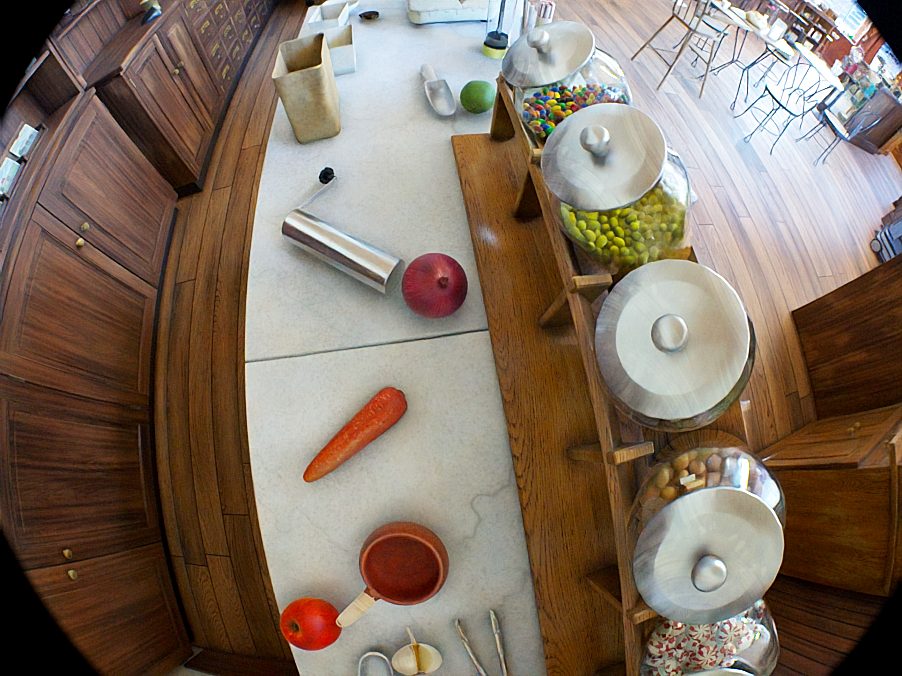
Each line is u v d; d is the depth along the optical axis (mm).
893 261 816
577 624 337
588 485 395
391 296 466
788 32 3128
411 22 692
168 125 1139
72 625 336
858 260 1775
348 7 676
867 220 1983
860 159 2394
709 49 2477
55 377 633
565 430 415
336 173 525
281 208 501
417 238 495
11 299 462
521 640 339
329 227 442
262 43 2027
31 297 549
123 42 776
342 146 543
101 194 868
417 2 652
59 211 652
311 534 368
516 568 371
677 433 378
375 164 533
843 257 1751
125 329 1033
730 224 1682
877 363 955
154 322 1290
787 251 1678
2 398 395
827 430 1055
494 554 376
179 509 1085
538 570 361
